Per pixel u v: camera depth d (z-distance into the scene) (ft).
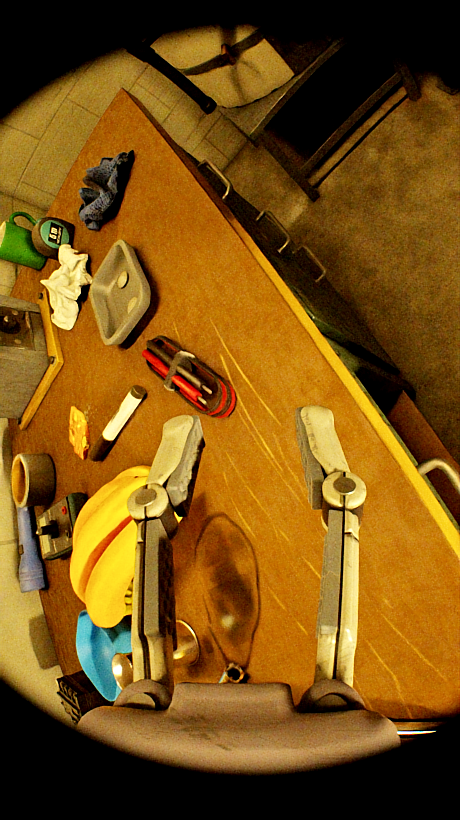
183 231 1.248
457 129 3.161
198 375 1.128
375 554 0.728
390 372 2.844
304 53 2.590
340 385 0.815
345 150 4.013
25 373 1.798
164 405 1.226
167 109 4.199
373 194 3.753
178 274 1.241
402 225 3.526
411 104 3.486
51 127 3.707
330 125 4.173
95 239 1.722
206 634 1.014
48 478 1.727
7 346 1.701
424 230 3.376
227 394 1.007
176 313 1.228
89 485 1.525
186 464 0.349
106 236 1.644
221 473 1.028
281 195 4.591
